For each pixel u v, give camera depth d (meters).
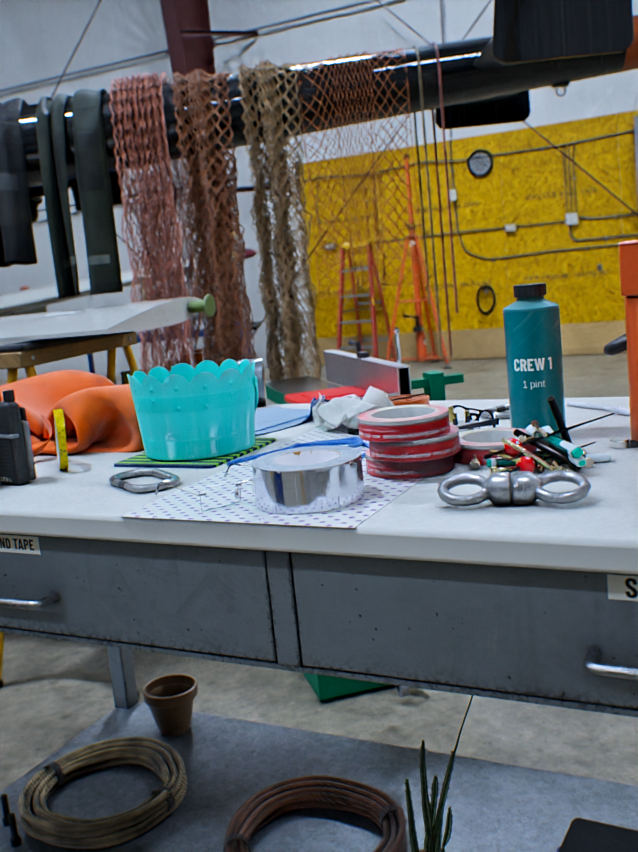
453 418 1.269
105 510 1.063
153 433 1.298
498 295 9.863
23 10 12.128
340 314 10.061
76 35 11.824
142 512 1.034
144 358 3.755
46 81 12.189
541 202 9.480
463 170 9.790
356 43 10.147
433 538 0.857
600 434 1.214
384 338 10.407
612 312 9.357
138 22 11.369
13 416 1.236
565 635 0.857
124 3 11.406
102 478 1.246
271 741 1.821
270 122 3.655
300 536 0.924
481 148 9.661
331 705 2.445
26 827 1.574
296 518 0.945
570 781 1.586
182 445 1.281
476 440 1.183
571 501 0.888
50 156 3.645
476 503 0.913
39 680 2.786
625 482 0.963
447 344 10.224
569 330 9.584
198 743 1.842
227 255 3.757
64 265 3.717
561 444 1.029
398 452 1.045
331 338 10.870
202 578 1.042
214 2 10.837
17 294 8.718
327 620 0.975
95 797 1.682
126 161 3.768
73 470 1.322
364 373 2.580
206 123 3.655
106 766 1.781
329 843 1.480
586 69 3.725
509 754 2.122
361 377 2.613
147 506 1.059
